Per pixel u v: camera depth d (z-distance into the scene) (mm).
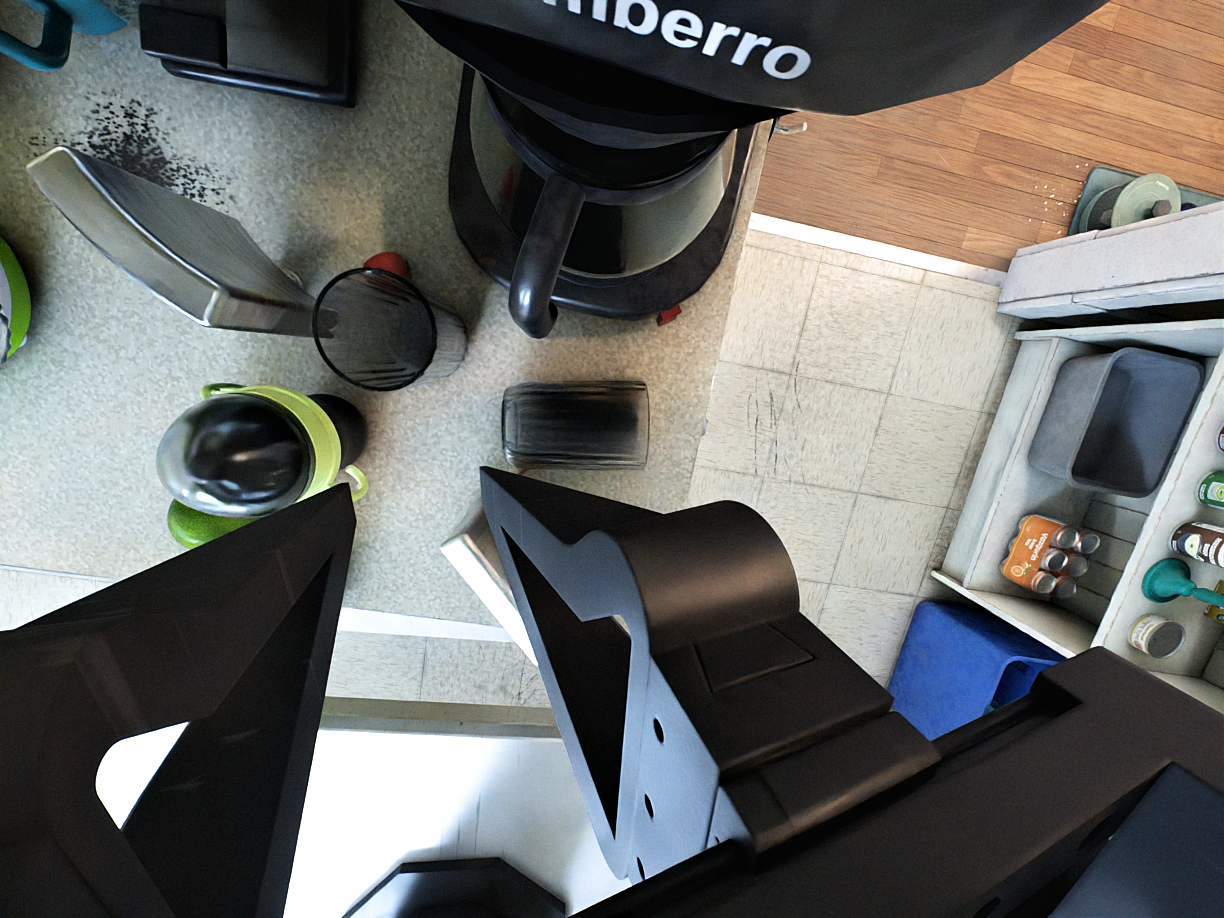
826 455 1363
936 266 1265
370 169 321
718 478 1354
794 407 1325
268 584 61
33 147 304
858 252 1242
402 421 360
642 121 86
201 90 304
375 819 395
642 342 360
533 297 183
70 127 303
